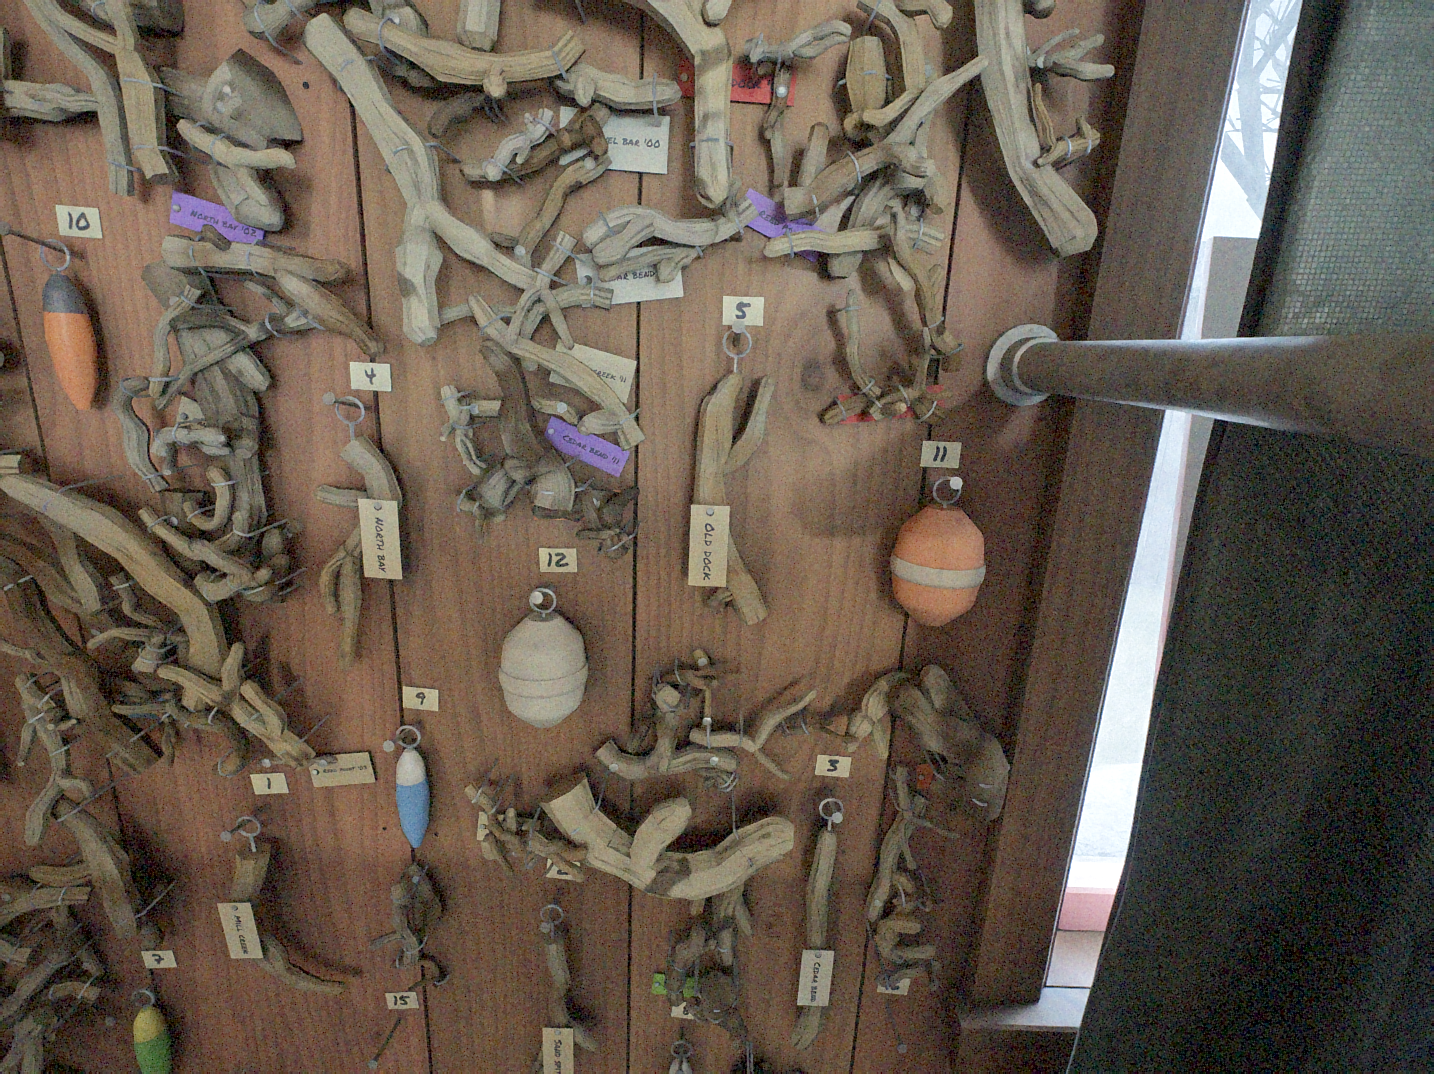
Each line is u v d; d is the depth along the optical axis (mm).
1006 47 419
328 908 651
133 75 426
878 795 620
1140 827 416
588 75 438
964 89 476
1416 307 327
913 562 503
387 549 521
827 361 522
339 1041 693
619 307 513
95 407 531
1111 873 749
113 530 501
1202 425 586
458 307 471
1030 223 464
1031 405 531
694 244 458
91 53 434
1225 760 389
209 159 487
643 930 658
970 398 530
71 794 620
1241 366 267
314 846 633
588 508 514
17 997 615
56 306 482
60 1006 682
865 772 614
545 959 667
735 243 501
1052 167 446
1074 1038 633
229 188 457
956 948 664
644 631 579
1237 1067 446
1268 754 385
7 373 525
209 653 534
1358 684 376
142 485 547
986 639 581
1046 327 510
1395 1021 419
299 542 559
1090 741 584
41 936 660
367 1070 702
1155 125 464
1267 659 372
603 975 672
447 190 493
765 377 491
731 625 578
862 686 592
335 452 540
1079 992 668
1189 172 471
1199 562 372
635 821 627
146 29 466
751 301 510
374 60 438
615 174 490
